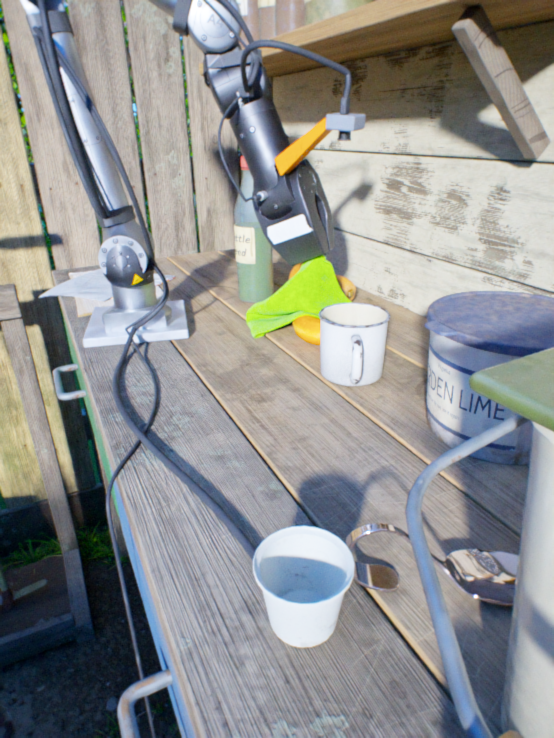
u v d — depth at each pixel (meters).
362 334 0.570
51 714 1.064
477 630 0.311
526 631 0.211
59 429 1.382
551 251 0.597
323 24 0.632
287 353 0.704
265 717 0.268
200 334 0.766
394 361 0.665
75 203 1.189
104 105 1.137
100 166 0.682
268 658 0.298
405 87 0.757
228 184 1.325
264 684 0.284
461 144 0.684
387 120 0.807
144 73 1.148
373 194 0.877
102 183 0.690
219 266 1.136
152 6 1.106
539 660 0.205
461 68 0.660
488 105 0.634
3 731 1.037
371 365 0.592
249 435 0.514
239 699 0.277
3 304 1.069
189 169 1.269
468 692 0.133
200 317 0.834
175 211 1.294
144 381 0.627
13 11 1.011
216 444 0.500
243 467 0.465
